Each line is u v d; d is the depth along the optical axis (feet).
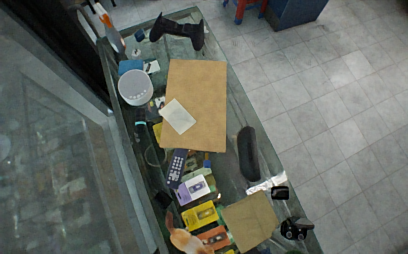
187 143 2.324
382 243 4.772
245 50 6.524
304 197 5.140
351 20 7.121
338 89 6.157
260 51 6.525
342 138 5.654
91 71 3.756
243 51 6.510
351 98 6.068
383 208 5.042
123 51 2.755
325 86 6.178
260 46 6.589
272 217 2.137
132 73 2.431
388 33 6.977
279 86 6.138
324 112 5.900
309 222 1.935
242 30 6.785
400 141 5.646
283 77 6.240
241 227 2.090
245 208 2.154
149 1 7.180
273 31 6.808
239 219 2.118
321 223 4.931
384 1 7.514
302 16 6.483
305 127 5.744
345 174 5.329
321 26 6.964
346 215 4.988
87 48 3.247
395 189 5.201
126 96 2.368
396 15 7.283
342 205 5.069
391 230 4.870
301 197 5.140
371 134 5.704
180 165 2.245
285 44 6.645
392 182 5.261
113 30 2.432
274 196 2.138
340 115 5.879
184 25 2.782
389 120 5.857
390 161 5.450
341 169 5.372
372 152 5.530
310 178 5.295
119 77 2.643
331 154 5.504
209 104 2.535
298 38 6.746
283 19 6.254
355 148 5.564
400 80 6.330
